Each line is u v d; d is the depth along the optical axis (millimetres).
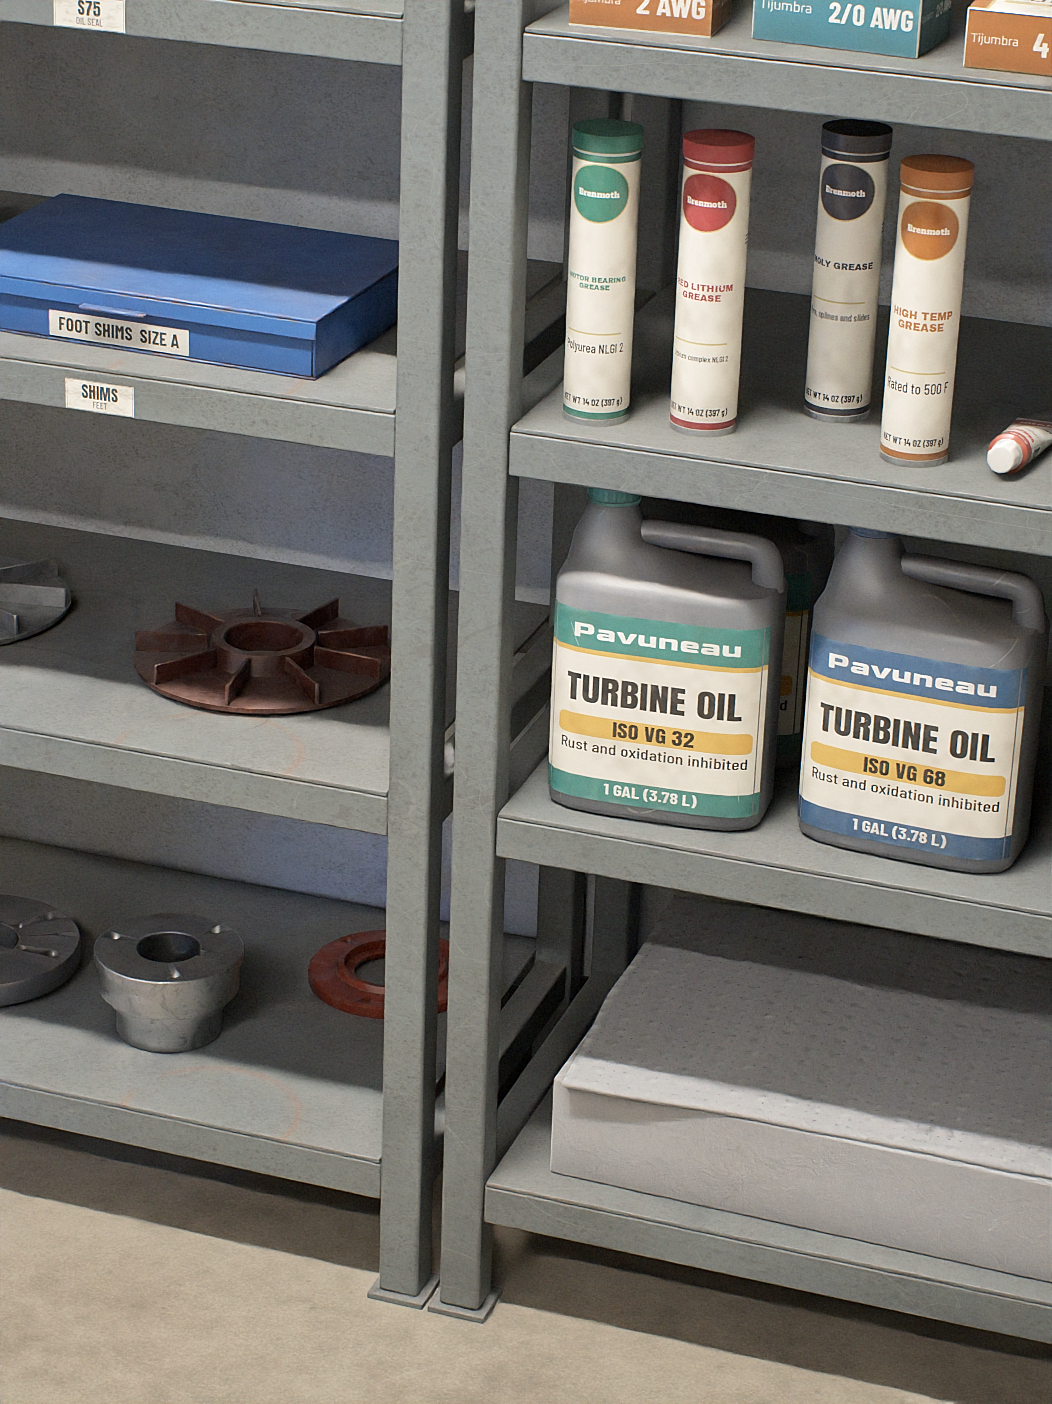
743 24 2613
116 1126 3102
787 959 3174
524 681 3108
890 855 2784
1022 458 2636
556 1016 3400
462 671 2801
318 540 3341
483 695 2803
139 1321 3021
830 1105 2932
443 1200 3008
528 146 2640
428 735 2835
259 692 3028
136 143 3245
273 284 2855
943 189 2560
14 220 3006
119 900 3458
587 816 2844
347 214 3200
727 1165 2939
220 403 2786
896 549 2729
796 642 2887
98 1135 3113
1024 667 2694
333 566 3347
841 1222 2921
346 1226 3174
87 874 3509
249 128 3200
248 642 3135
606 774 2824
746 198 2636
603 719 2805
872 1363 2999
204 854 3525
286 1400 2920
